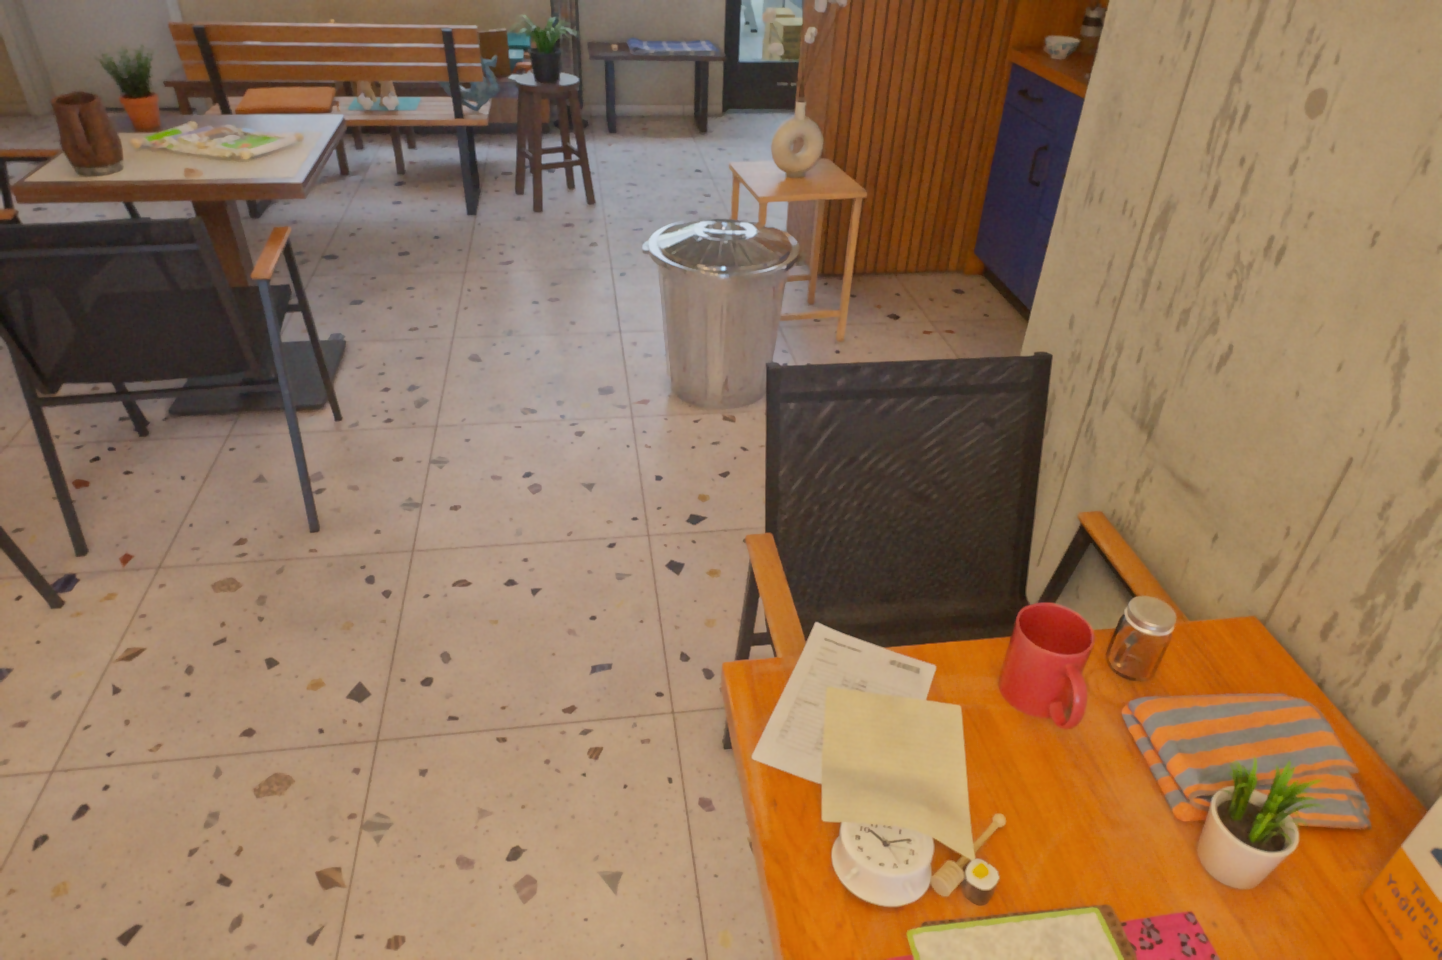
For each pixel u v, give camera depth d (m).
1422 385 0.916
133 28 5.356
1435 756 0.925
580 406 2.940
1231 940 0.806
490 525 2.427
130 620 2.096
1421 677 0.936
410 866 1.631
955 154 3.668
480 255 3.925
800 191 3.030
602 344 3.296
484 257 3.909
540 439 2.774
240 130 2.644
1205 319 1.227
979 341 3.430
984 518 1.578
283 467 2.606
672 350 2.908
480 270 3.795
